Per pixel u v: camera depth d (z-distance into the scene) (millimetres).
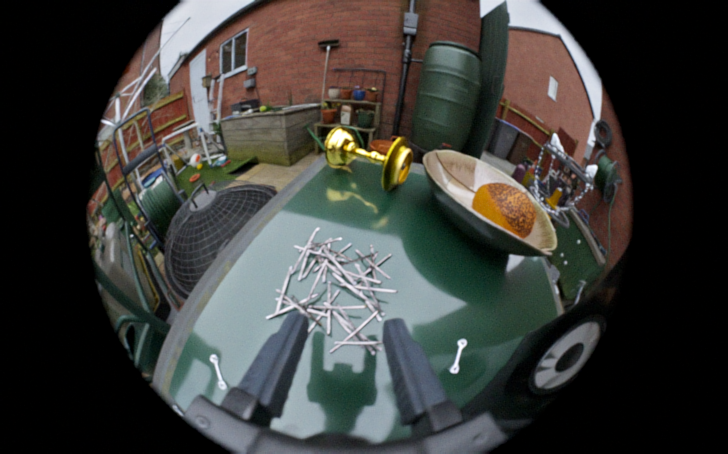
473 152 1259
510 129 2683
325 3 812
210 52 1173
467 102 890
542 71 1773
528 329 81
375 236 182
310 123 1605
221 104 1940
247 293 112
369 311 118
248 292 113
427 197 254
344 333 102
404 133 1728
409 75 1294
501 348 77
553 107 2392
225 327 83
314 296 116
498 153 3220
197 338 62
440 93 925
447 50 696
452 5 546
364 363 84
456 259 162
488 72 831
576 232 466
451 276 145
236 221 598
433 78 896
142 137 1050
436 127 1092
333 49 1254
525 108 3238
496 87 777
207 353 57
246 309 101
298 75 1523
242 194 617
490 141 3249
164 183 417
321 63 1389
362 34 1083
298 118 1370
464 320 108
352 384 71
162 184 414
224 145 1644
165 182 430
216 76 1484
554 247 91
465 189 269
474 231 139
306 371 74
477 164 264
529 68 2100
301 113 1385
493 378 55
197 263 397
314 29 1085
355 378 75
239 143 1465
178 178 1269
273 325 97
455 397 53
